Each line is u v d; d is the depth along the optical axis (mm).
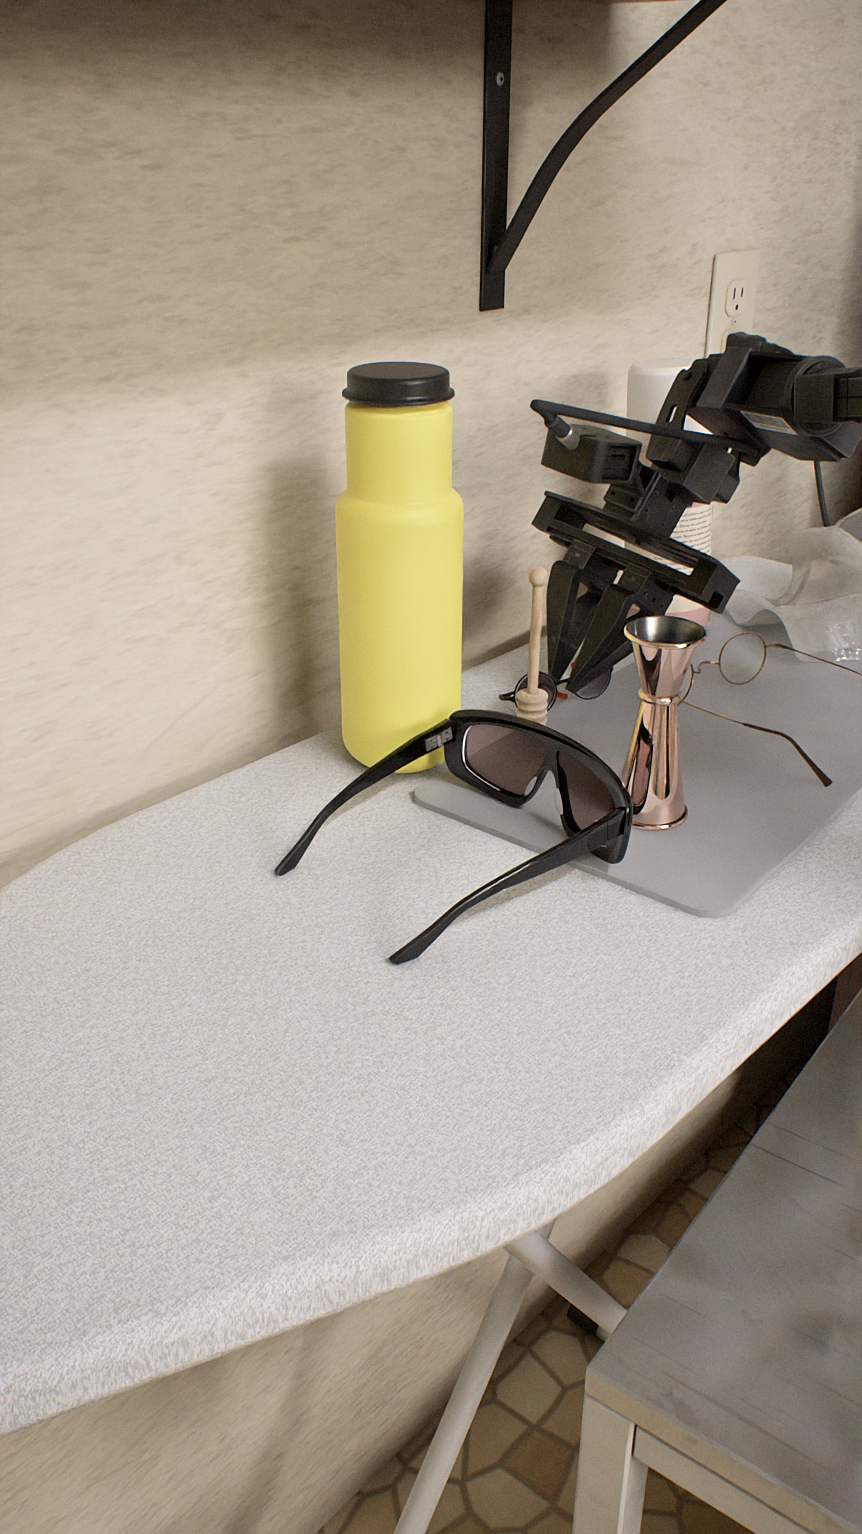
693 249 1047
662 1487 1305
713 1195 623
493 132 836
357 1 729
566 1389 1404
